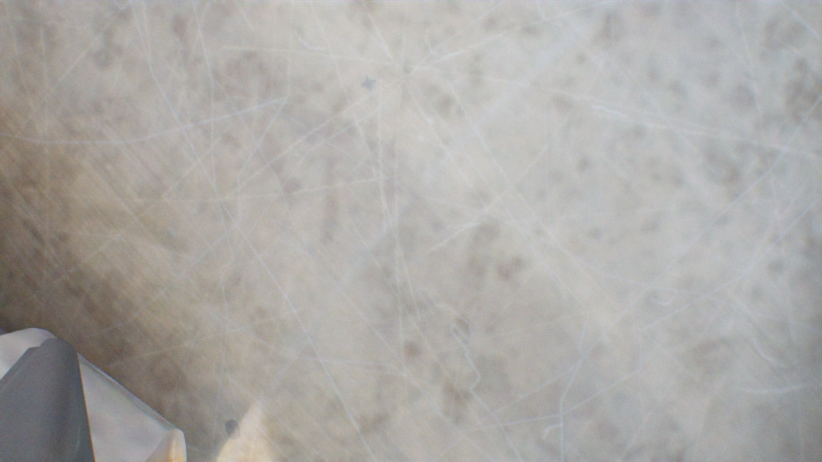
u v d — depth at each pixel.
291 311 0.137
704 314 0.127
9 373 0.101
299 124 0.135
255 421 0.140
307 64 0.134
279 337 0.138
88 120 0.141
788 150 0.123
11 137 0.144
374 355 0.136
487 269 0.132
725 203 0.125
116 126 0.140
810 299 0.124
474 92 0.130
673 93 0.125
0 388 0.098
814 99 0.122
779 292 0.124
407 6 0.131
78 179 0.142
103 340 0.143
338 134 0.134
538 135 0.129
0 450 0.083
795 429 0.125
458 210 0.132
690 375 0.127
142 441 0.122
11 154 0.144
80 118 0.142
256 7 0.135
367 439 0.137
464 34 0.130
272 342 0.138
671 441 0.129
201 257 0.139
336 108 0.134
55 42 0.141
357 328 0.136
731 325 0.126
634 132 0.127
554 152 0.129
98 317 0.143
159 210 0.140
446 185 0.132
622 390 0.129
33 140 0.143
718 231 0.125
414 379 0.135
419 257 0.133
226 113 0.137
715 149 0.125
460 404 0.134
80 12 0.140
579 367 0.130
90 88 0.141
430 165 0.132
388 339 0.135
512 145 0.130
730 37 0.123
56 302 0.144
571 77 0.128
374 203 0.134
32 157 0.143
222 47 0.137
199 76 0.137
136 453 0.120
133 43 0.139
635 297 0.128
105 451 0.119
